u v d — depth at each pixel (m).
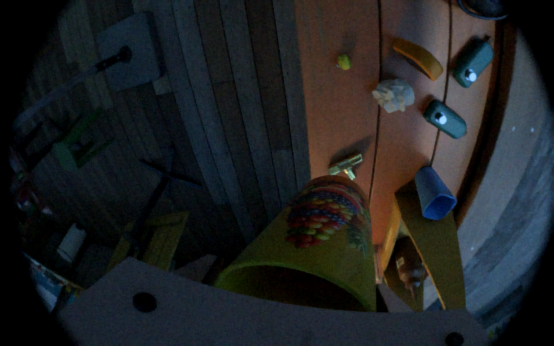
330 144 0.447
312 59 0.353
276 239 0.105
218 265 0.113
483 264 2.508
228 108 1.452
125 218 2.354
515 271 2.827
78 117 1.475
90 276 2.502
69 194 2.284
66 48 1.145
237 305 0.055
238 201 1.952
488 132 0.386
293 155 1.631
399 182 0.488
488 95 0.335
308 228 0.112
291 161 1.661
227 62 1.269
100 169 1.907
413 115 0.391
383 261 0.605
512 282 3.204
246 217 2.068
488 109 0.352
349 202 0.152
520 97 0.274
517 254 2.404
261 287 0.146
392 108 0.349
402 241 0.584
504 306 3.869
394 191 0.504
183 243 2.479
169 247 1.241
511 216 1.855
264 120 1.486
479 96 0.341
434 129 0.401
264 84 1.341
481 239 0.530
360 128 0.420
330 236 0.107
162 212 2.171
